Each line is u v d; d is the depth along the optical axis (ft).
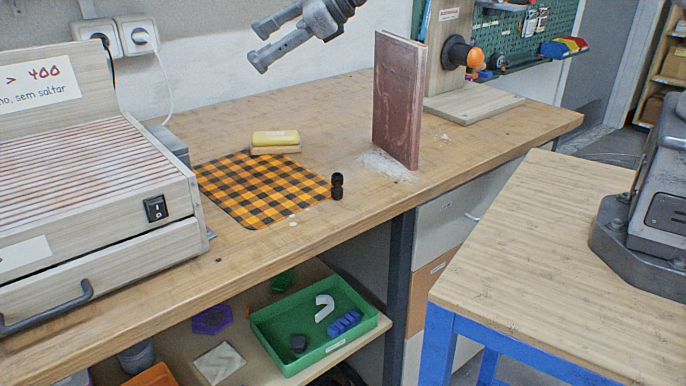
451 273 2.136
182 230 2.052
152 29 3.416
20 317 1.750
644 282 2.017
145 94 3.717
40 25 3.101
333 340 3.138
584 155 9.040
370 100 4.115
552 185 2.843
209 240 2.323
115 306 1.927
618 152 9.907
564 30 7.432
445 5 3.674
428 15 5.210
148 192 1.927
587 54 9.234
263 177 2.872
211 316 3.482
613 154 9.097
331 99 4.136
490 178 3.437
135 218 1.936
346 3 2.107
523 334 1.838
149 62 3.639
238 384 2.986
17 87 2.299
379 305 3.770
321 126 3.599
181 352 3.205
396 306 3.350
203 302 2.015
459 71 4.130
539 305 1.960
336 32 2.239
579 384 1.800
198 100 4.024
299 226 2.430
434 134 3.468
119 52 3.340
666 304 1.966
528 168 3.036
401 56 2.746
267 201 2.629
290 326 3.398
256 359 3.155
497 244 2.327
